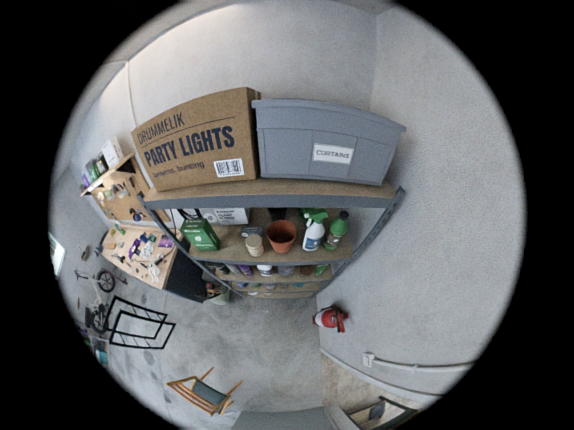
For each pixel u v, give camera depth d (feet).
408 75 0.543
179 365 2.075
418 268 0.927
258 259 2.040
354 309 2.114
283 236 2.312
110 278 3.369
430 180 0.809
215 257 2.007
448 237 0.606
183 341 3.091
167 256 3.137
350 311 2.250
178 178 1.051
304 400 1.754
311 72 1.216
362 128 0.808
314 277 3.026
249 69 1.145
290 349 3.630
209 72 1.049
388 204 1.154
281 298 5.179
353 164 1.050
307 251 2.156
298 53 0.979
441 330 0.342
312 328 4.259
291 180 1.188
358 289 2.129
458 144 0.385
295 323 4.429
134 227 3.584
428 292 0.704
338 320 2.029
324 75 1.237
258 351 3.501
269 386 2.321
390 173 1.431
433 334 0.404
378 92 1.187
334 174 1.141
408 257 1.108
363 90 1.326
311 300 5.118
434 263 0.727
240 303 4.902
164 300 4.208
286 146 0.975
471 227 0.362
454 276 0.457
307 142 0.944
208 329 3.846
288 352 3.535
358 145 0.917
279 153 1.021
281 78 1.298
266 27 0.585
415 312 0.774
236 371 2.688
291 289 3.976
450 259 0.547
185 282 3.669
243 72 1.170
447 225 0.628
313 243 1.974
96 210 2.661
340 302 2.818
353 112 0.712
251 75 1.225
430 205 0.838
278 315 4.659
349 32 0.546
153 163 0.859
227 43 0.719
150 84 0.758
